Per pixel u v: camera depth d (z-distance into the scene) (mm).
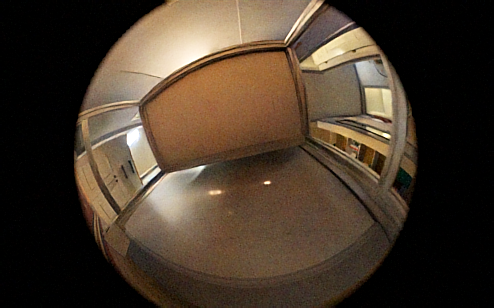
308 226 275
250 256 239
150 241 271
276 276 151
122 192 509
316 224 267
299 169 596
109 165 367
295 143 569
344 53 497
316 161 608
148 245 242
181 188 746
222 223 393
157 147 630
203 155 660
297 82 425
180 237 329
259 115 554
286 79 457
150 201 633
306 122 514
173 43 279
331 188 375
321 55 918
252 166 798
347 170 244
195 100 512
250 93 502
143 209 530
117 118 556
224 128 587
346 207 253
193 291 96
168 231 356
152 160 2425
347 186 325
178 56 451
